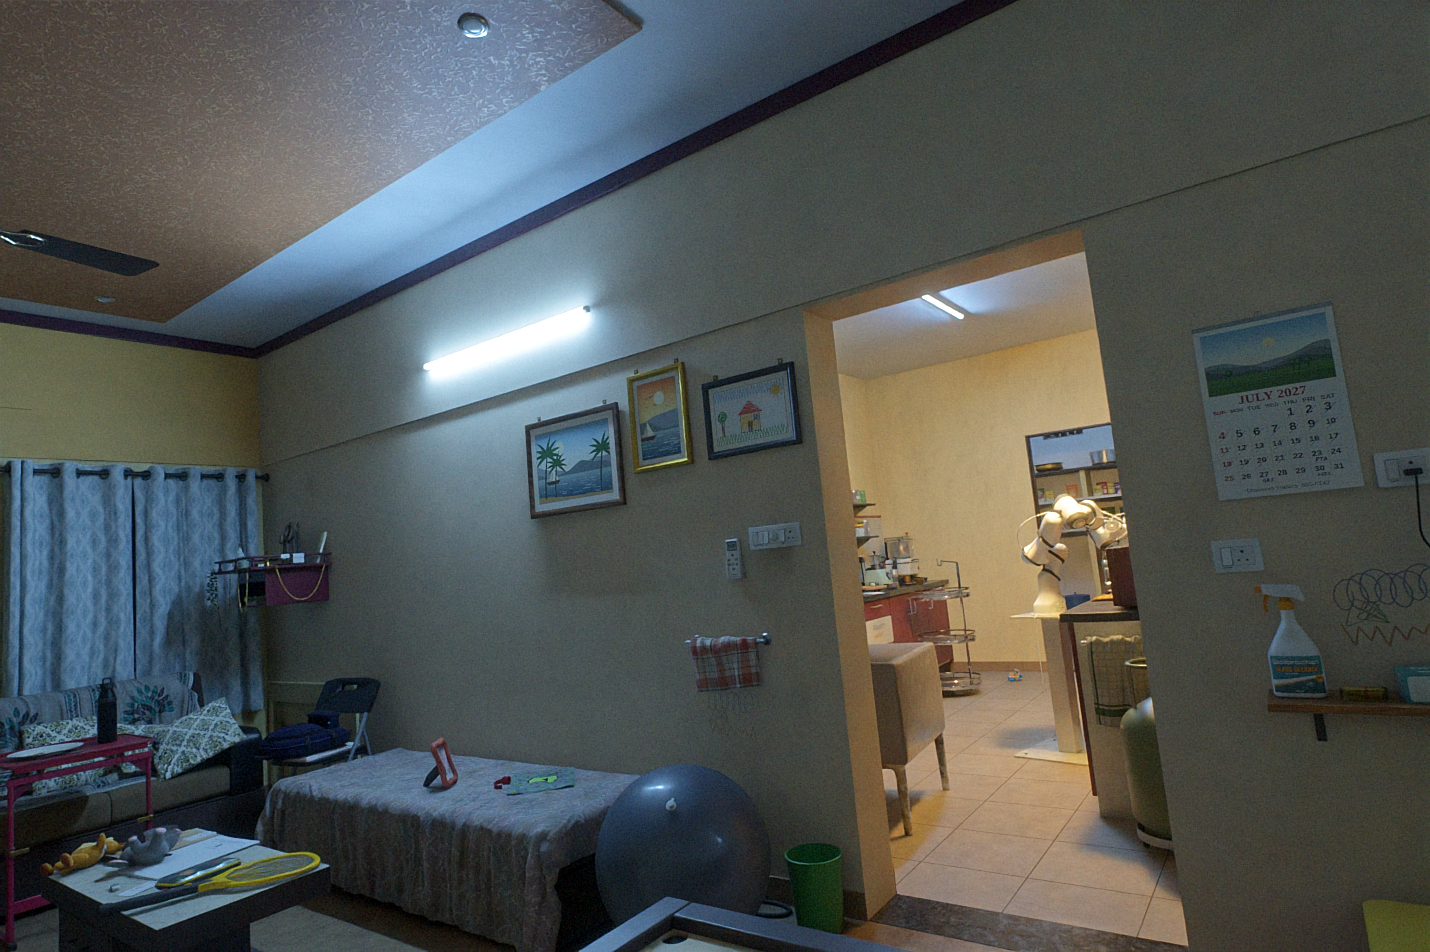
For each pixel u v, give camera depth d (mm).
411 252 4050
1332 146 1998
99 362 4636
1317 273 2007
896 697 3436
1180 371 2177
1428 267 1883
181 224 3508
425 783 3324
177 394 4942
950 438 7628
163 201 3298
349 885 3192
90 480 4493
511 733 3737
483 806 2948
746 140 3043
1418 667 1818
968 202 2527
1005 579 7280
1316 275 2008
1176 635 2161
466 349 3968
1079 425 6955
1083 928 2471
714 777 2590
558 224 3648
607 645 3396
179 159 3001
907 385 7903
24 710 3875
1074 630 3504
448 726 4019
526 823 2685
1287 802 2006
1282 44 2056
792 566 2874
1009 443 7301
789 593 2878
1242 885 2055
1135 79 2256
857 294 2767
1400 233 1915
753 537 2962
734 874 2379
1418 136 1902
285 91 2658
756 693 2946
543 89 2777
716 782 2563
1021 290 5623
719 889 2349
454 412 4079
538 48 2559
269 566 4434
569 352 3577
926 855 3165
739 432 3013
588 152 3243
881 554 7907
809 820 2798
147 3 2219
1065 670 4408
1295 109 2035
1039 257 2562
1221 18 2138
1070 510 4287
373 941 2846
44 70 2450
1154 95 2226
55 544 4295
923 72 2631
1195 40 2172
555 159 3274
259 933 3006
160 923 2075
